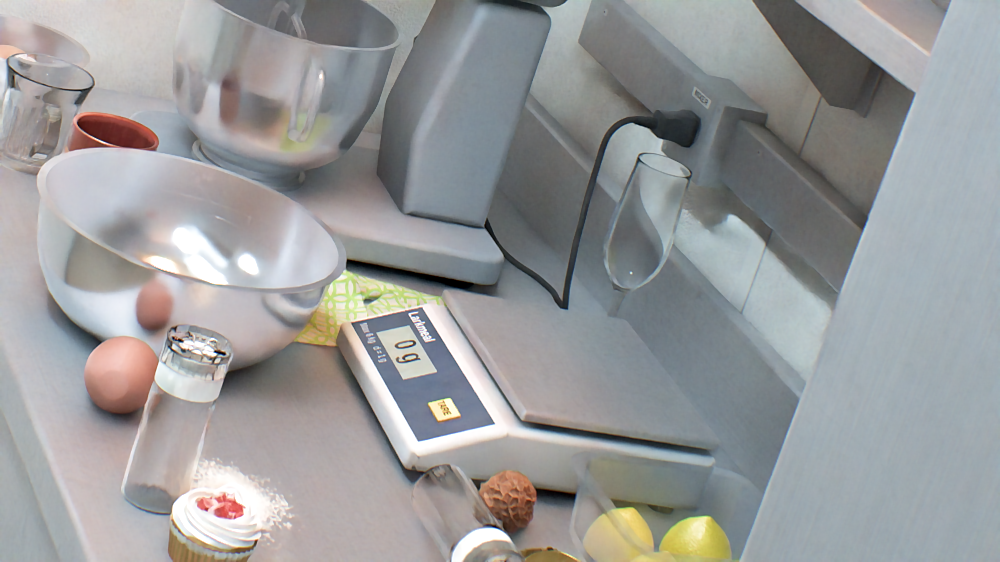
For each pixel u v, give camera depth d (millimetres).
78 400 2093
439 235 2560
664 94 2575
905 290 802
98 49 2818
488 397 2177
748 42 2507
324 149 2504
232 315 2135
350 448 2155
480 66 2545
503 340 2259
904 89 2264
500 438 2132
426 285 2542
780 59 2451
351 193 2598
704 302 2450
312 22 2648
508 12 2535
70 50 2723
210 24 2473
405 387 2204
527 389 2175
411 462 2120
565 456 2154
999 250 764
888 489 793
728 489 2302
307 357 2301
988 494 751
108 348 2072
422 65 2598
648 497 2189
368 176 2659
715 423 2399
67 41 2727
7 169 2508
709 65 2565
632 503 2217
